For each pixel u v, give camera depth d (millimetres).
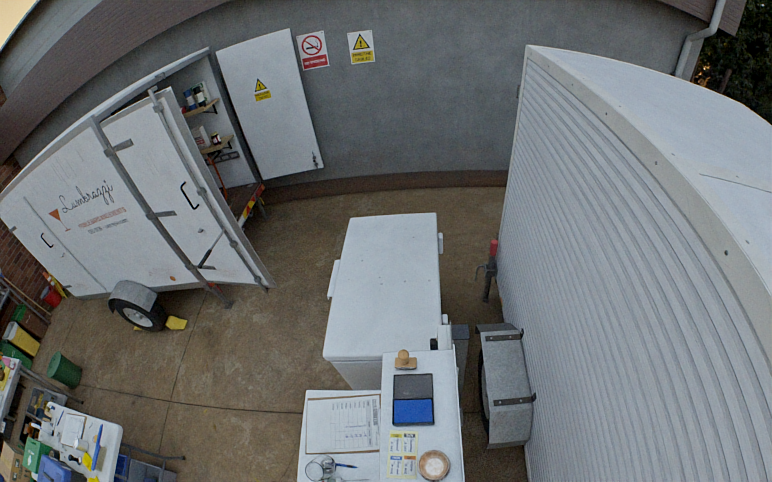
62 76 952
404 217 1734
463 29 1944
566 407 976
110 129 837
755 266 286
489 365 1480
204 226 1449
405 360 803
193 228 1465
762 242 322
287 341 2206
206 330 2235
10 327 1498
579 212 827
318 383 2023
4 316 1418
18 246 1650
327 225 2967
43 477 580
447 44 2051
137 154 996
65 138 735
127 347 2076
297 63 2013
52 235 1170
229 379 1995
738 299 320
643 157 497
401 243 1610
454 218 3008
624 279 627
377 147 2848
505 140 2868
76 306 2342
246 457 1676
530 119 1144
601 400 738
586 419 820
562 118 845
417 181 3224
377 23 1844
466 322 2325
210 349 2132
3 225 1311
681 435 425
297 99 2164
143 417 1718
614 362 681
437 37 1994
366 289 1435
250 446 1724
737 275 315
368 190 3264
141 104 781
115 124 824
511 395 1391
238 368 2053
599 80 726
